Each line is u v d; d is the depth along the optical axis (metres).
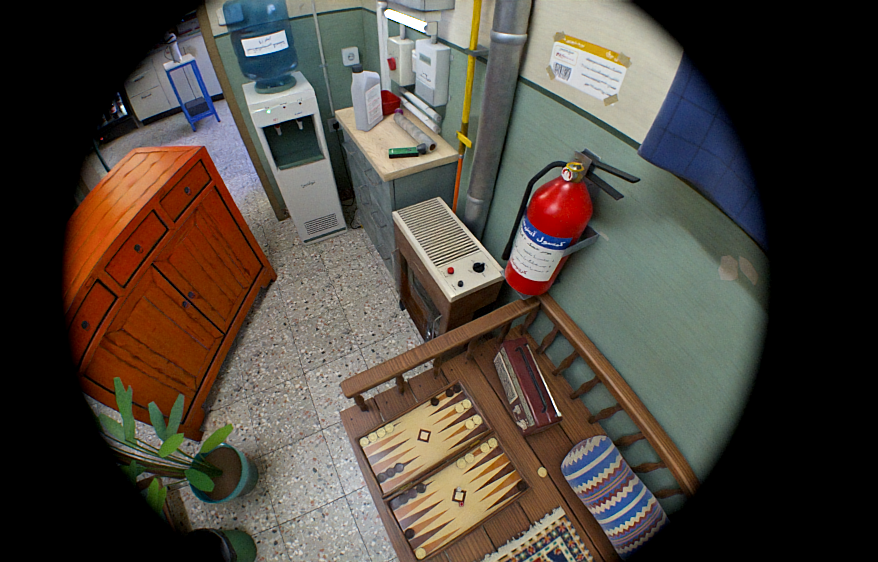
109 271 0.831
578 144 0.691
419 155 1.168
